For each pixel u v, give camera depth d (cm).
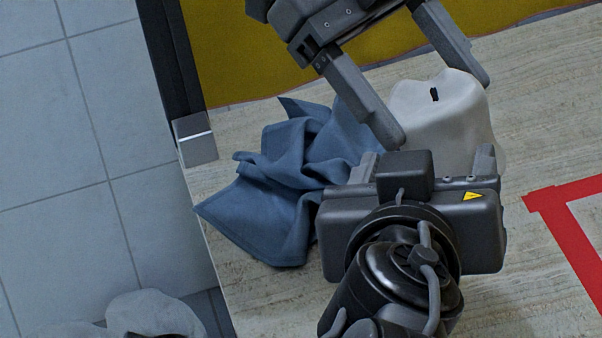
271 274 163.8
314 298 160.1
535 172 169.0
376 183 108.5
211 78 185.0
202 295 282.3
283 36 125.7
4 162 261.8
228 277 164.6
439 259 104.6
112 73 258.0
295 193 172.4
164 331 267.2
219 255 167.4
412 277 97.7
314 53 124.2
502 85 181.3
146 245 275.8
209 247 168.7
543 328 151.7
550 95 178.4
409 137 124.0
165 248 277.0
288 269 164.0
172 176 270.1
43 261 272.9
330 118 171.6
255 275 164.1
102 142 263.9
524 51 185.5
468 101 122.7
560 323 151.8
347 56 124.0
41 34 251.9
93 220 271.0
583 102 176.5
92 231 272.1
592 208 163.2
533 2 189.6
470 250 108.3
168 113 180.0
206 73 184.6
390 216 104.9
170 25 174.7
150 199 271.4
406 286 97.6
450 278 100.6
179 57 176.8
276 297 161.1
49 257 272.8
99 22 253.1
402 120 124.1
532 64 183.3
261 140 178.7
